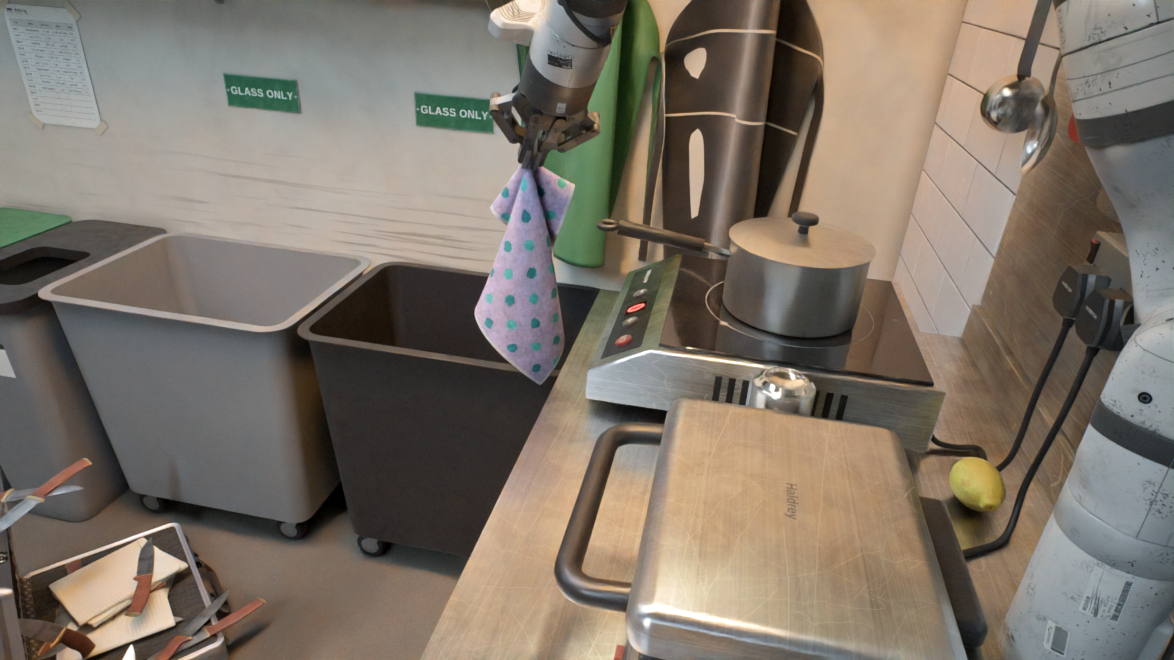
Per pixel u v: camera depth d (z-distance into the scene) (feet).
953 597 1.797
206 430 5.652
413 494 5.547
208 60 5.951
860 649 1.551
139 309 5.162
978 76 4.306
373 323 6.009
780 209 5.586
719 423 2.268
